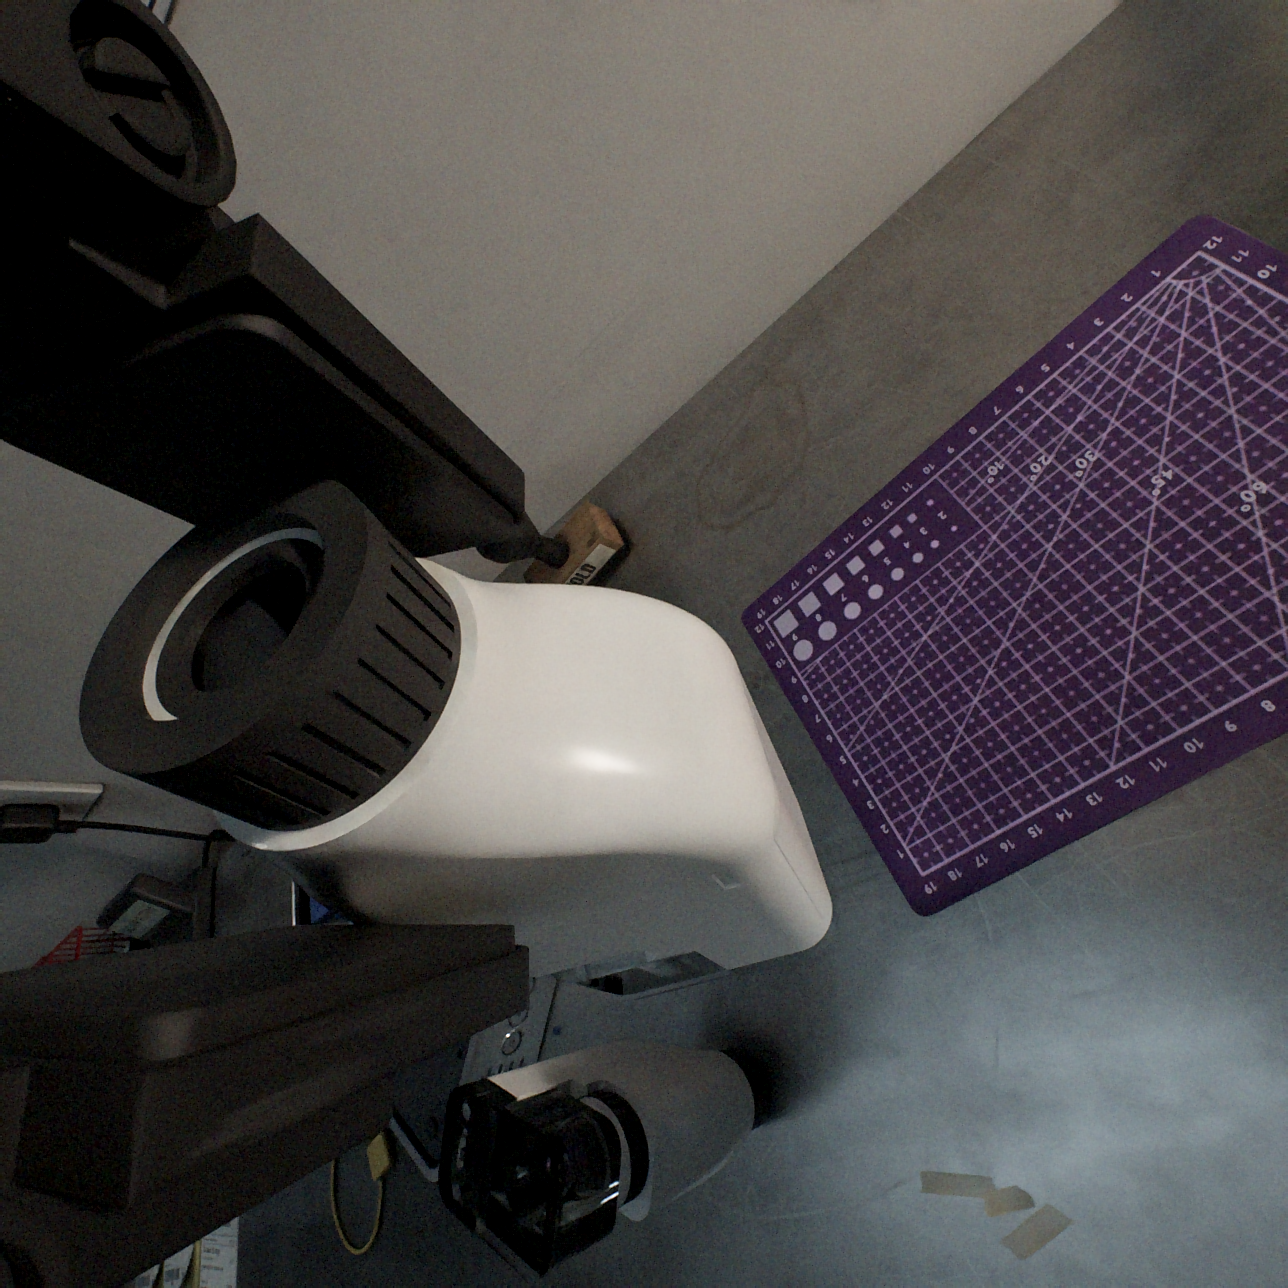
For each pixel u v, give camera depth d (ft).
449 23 0.726
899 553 0.891
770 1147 0.862
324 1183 1.516
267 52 0.710
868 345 0.999
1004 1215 0.690
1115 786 0.688
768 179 0.951
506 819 0.206
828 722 0.912
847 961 0.843
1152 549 0.707
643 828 0.220
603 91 0.813
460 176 0.852
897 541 0.896
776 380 1.103
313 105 0.756
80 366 0.167
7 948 2.901
